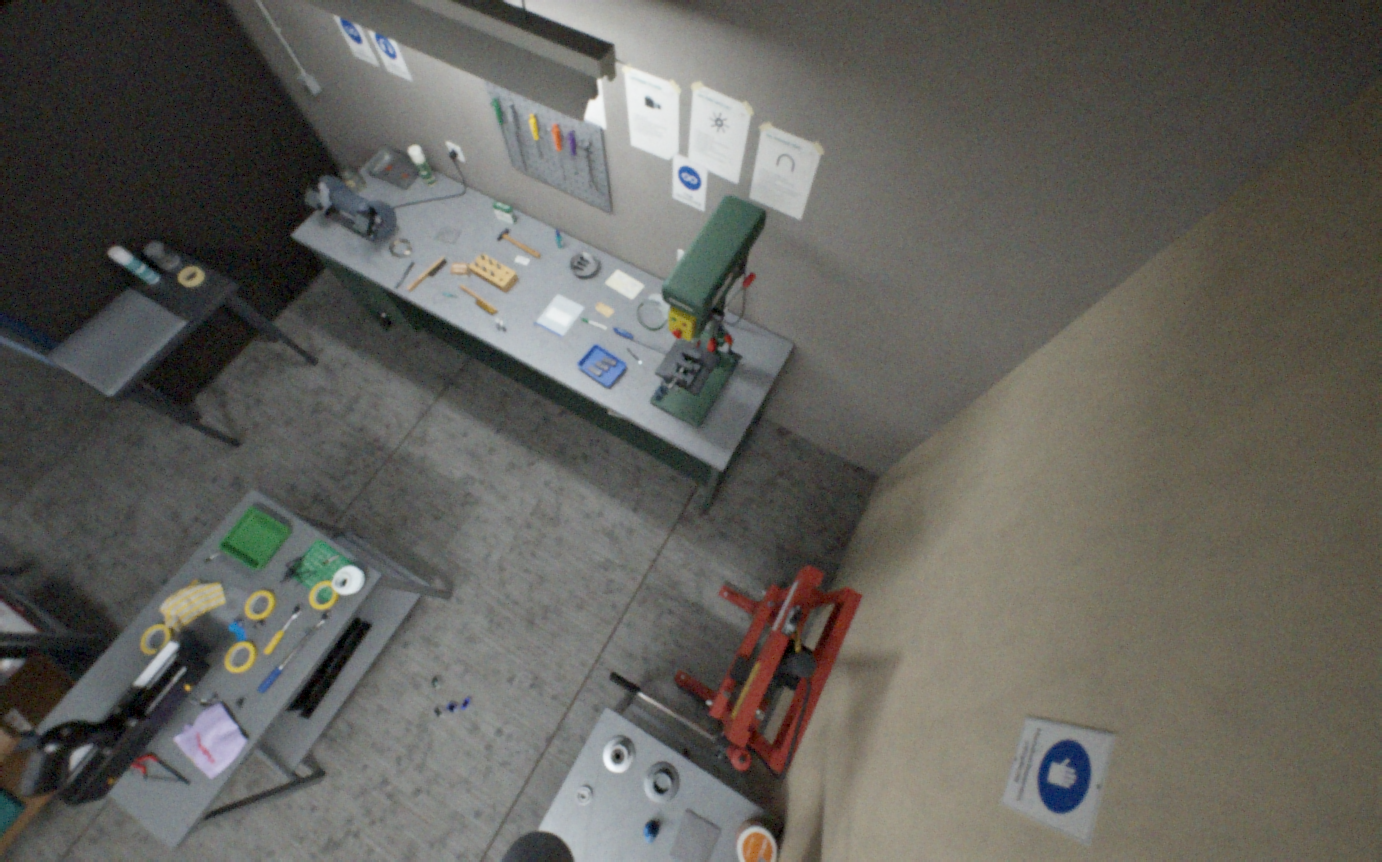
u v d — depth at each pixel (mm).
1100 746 795
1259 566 707
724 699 2065
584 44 1232
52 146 2299
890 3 1243
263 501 2293
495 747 2702
